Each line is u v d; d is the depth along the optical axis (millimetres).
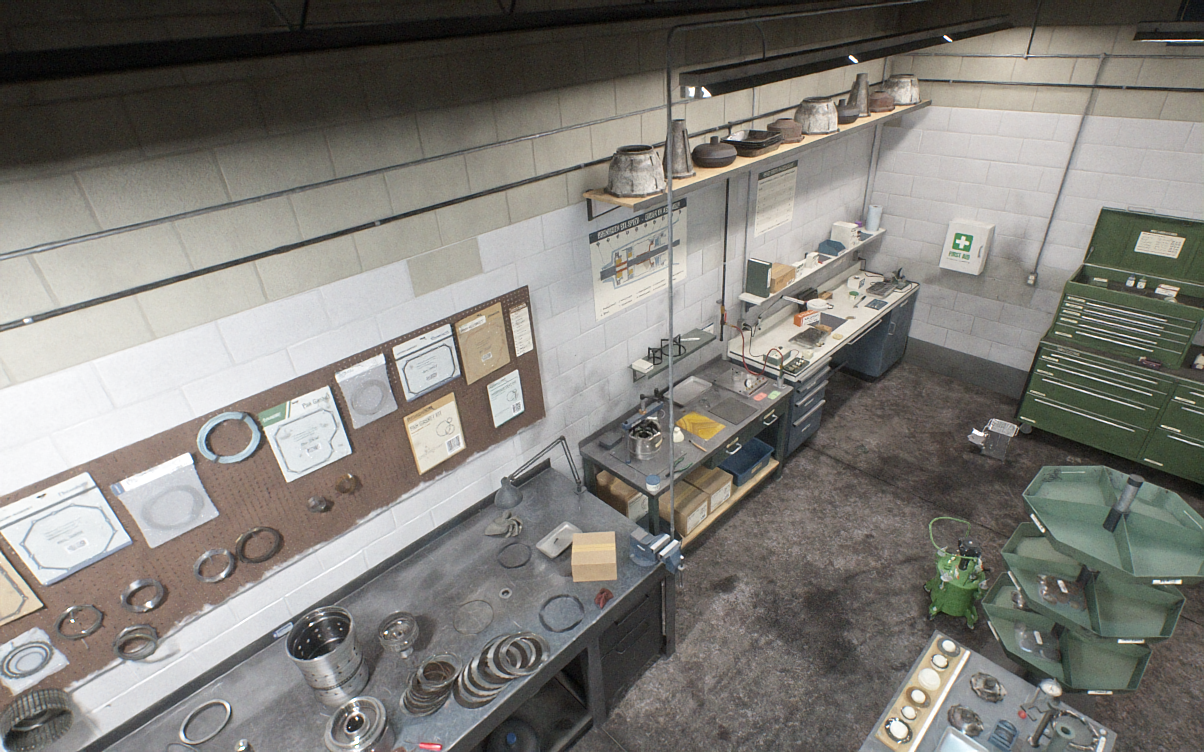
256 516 2755
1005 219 5427
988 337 5927
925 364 6489
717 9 2464
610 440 4230
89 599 2392
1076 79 4711
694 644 3917
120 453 2300
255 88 2241
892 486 5032
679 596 4235
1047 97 4879
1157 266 4779
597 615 3085
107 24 1913
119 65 1285
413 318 3011
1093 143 4792
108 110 1981
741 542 4616
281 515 2837
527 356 3583
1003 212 5416
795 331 5454
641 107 3598
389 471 3176
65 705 2365
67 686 2442
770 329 5512
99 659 2492
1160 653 3688
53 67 1218
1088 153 4837
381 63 2515
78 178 1987
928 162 5685
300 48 1502
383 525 3302
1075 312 4870
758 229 4915
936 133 5543
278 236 2460
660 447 4085
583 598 3177
